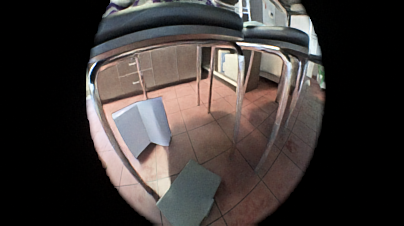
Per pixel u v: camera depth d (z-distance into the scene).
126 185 0.195
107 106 0.648
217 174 0.295
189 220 0.149
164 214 0.152
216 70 1.188
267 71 0.998
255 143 0.396
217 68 1.186
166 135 0.402
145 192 0.202
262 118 0.547
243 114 0.605
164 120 0.398
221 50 1.126
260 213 0.146
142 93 0.922
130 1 0.096
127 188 0.188
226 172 0.298
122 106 0.674
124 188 0.182
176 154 0.370
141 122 0.352
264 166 0.285
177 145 0.414
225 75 1.024
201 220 0.151
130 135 0.289
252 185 0.234
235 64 0.842
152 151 0.364
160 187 0.234
